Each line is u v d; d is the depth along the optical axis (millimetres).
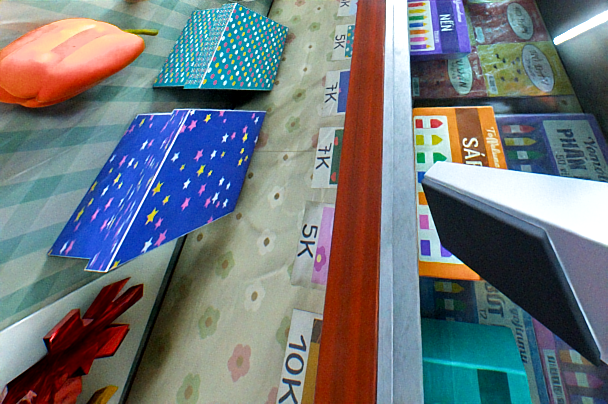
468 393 130
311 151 339
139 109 270
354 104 141
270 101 393
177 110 257
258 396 225
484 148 181
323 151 336
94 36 202
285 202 309
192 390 234
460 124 195
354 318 93
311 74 408
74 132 220
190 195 247
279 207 307
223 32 306
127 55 218
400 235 108
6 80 163
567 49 334
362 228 108
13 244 184
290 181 322
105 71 203
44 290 196
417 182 175
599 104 280
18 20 195
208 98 354
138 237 202
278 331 246
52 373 184
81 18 216
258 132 350
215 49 293
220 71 296
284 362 234
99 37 205
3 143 183
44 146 203
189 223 244
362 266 101
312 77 405
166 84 282
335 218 112
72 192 216
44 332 192
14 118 189
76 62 187
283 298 259
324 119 361
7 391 165
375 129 131
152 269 266
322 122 359
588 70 293
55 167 207
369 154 125
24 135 193
